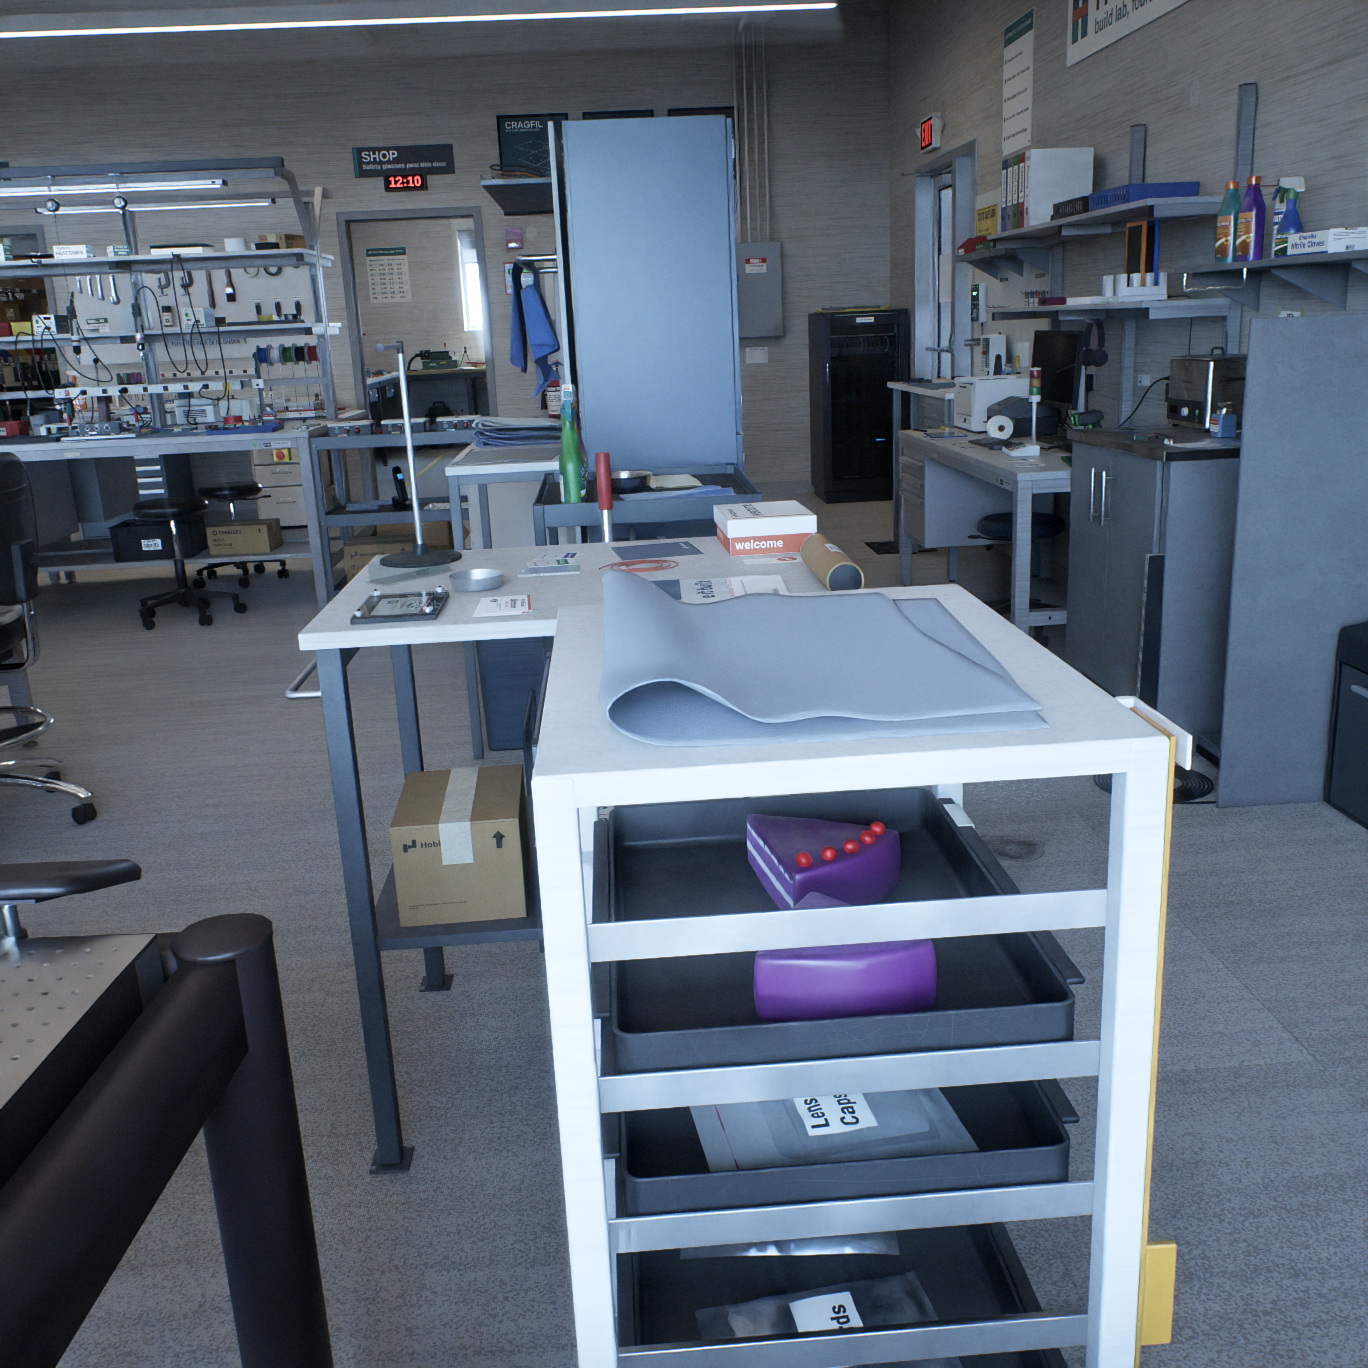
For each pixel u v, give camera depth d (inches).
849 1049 32.31
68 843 139.29
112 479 275.77
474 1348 67.53
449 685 194.57
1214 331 176.93
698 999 36.46
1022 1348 34.62
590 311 146.72
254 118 351.10
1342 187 144.63
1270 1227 73.57
